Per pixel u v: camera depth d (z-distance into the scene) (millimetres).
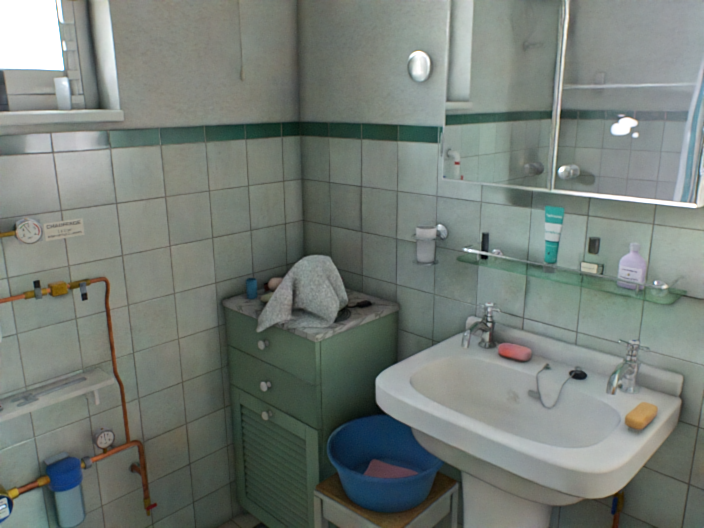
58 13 1614
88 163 1615
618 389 1413
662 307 1386
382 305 1933
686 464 1418
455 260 1765
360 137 1929
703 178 1161
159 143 1750
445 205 1751
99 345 1729
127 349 1794
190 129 1813
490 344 1651
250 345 1946
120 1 1607
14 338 1560
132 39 1648
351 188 2001
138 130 1698
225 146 1911
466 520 1470
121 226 1713
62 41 1633
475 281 1731
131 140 1689
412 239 1863
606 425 1359
